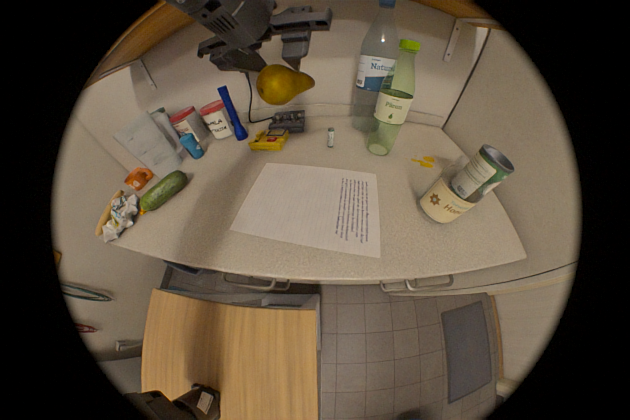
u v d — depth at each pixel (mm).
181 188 274
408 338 720
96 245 407
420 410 428
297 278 179
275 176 279
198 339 170
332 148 325
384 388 564
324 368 668
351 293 914
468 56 197
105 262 453
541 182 127
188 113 317
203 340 170
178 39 187
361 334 769
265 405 122
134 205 239
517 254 158
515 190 191
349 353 711
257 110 417
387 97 200
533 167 141
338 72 325
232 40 78
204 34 201
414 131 379
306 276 178
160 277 873
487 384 381
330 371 656
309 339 179
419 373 580
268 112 425
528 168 153
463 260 171
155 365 128
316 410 119
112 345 326
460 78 259
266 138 337
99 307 342
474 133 287
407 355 661
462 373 500
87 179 344
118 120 329
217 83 333
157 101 330
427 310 799
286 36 92
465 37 157
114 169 516
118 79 195
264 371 152
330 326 808
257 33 80
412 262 178
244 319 194
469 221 205
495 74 161
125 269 588
